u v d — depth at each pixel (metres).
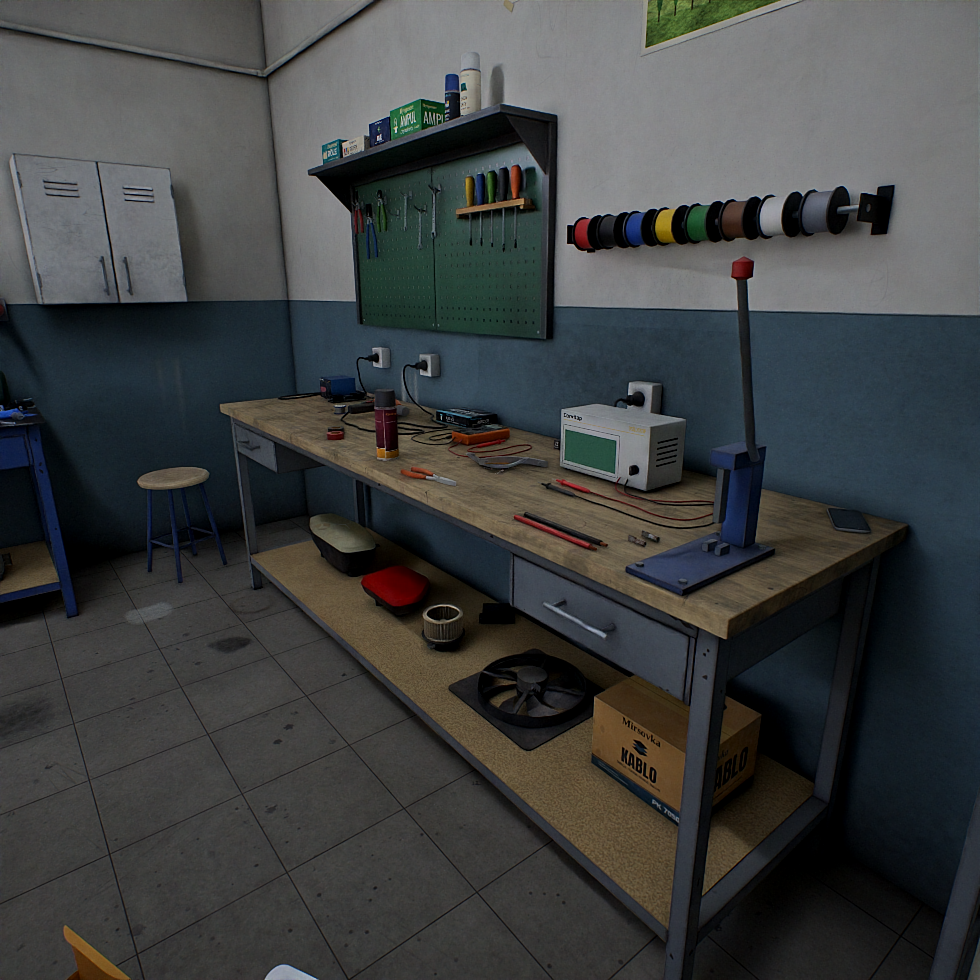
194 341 3.478
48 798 1.824
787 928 1.442
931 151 1.224
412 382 2.835
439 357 2.632
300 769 1.929
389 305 2.828
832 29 1.315
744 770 1.572
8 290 2.951
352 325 3.174
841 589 1.407
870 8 1.258
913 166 1.250
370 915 1.477
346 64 2.776
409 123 2.207
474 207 2.184
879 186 1.302
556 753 1.726
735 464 1.124
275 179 3.543
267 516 3.954
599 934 1.431
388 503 3.224
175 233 3.097
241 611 2.880
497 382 2.372
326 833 1.701
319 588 2.688
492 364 2.375
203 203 3.355
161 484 3.027
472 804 1.794
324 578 2.781
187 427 3.555
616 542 1.275
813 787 1.603
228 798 1.820
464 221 2.318
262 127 3.444
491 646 2.244
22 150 2.871
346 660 2.495
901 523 1.368
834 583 1.375
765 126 1.454
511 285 2.215
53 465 3.212
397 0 2.417
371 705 2.224
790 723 1.685
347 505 3.615
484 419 2.328
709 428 1.711
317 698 2.264
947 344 1.261
